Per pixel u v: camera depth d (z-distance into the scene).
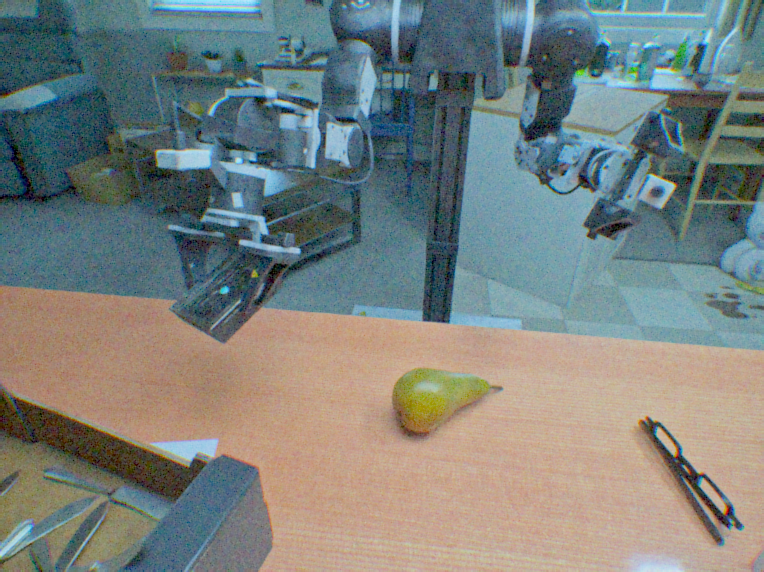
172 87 3.725
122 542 0.475
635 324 2.069
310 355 0.718
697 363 0.716
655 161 3.618
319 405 0.636
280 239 0.493
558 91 0.801
